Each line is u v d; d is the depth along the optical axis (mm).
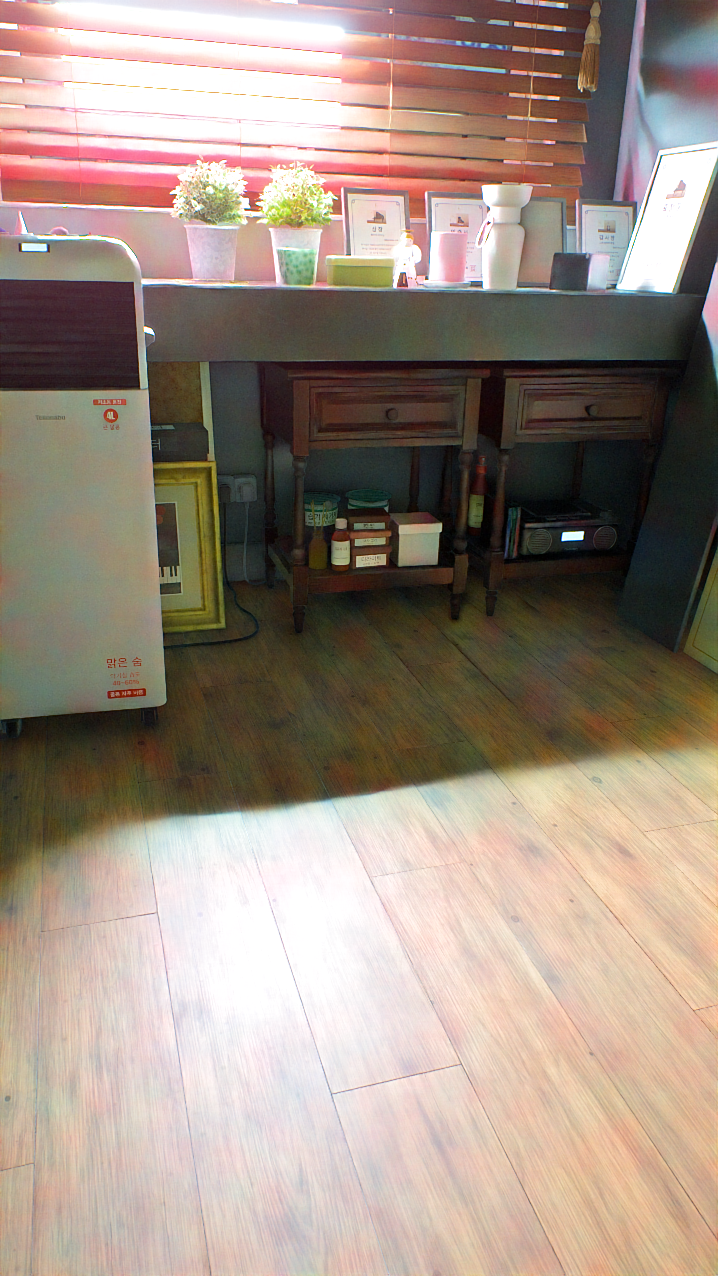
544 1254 800
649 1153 894
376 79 2053
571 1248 806
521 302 1931
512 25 2230
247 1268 783
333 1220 824
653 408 2154
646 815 1446
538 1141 903
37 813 1408
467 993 1084
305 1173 865
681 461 2067
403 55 2054
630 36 2228
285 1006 1058
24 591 1504
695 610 2167
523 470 2578
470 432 2040
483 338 1936
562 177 2260
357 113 2082
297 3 2084
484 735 1677
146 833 1367
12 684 1558
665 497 2113
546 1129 916
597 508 2358
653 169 2140
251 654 1992
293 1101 939
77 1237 804
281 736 1654
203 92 1966
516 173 2227
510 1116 929
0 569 1481
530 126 2200
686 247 2000
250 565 2437
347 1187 853
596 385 2089
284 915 1204
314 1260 790
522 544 2233
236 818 1409
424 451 2472
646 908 1236
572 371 2043
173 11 1897
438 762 1582
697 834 1401
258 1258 791
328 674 1906
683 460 2060
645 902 1247
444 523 2461
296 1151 886
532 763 1587
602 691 1863
